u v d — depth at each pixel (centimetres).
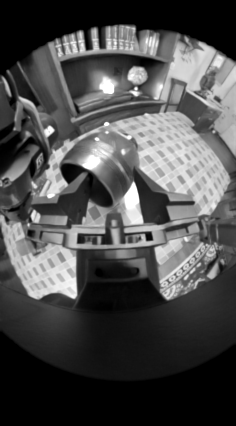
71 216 6.7
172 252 30.1
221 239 12.7
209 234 16.5
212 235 15.8
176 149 39.0
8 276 61.7
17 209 6.1
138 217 32.0
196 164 38.3
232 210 105.1
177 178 35.7
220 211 110.4
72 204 6.8
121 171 11.0
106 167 9.7
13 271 68.5
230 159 143.2
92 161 9.0
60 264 26.8
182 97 65.1
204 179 36.9
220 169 40.0
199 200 34.5
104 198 18.9
